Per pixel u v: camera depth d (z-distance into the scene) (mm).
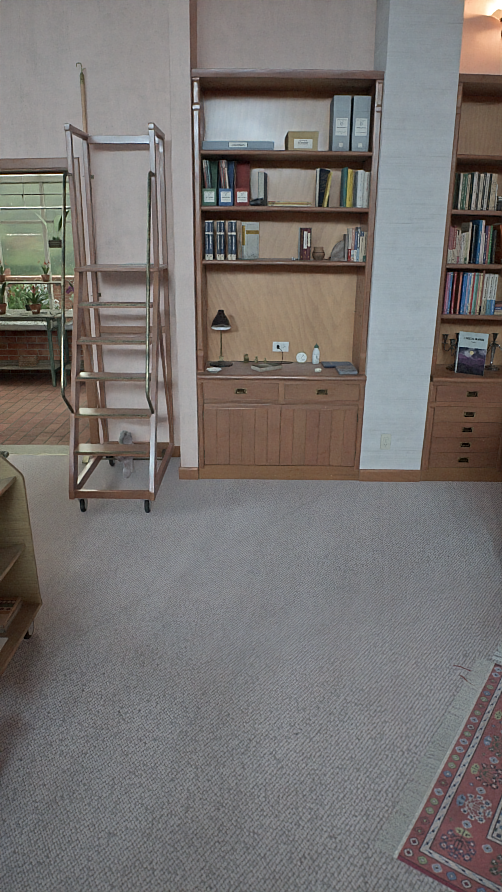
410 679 2419
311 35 3790
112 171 4085
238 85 3755
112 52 3832
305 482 4327
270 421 4222
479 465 4321
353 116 3689
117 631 2699
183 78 3493
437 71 3464
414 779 1962
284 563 3273
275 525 3694
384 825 1802
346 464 4327
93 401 4633
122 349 4509
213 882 1632
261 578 3129
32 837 1747
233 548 3423
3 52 3830
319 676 2436
